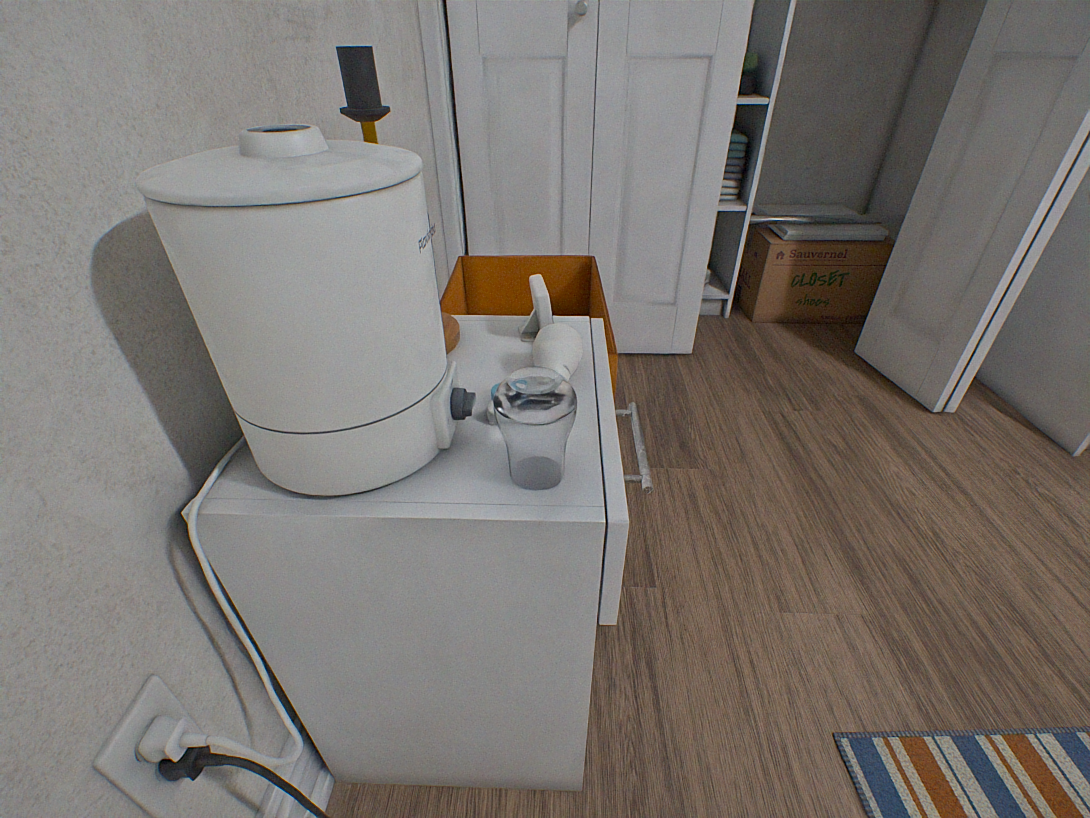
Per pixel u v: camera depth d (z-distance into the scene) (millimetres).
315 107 738
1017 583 1044
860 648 934
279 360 372
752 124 1775
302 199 317
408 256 387
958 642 943
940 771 772
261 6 604
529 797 753
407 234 380
